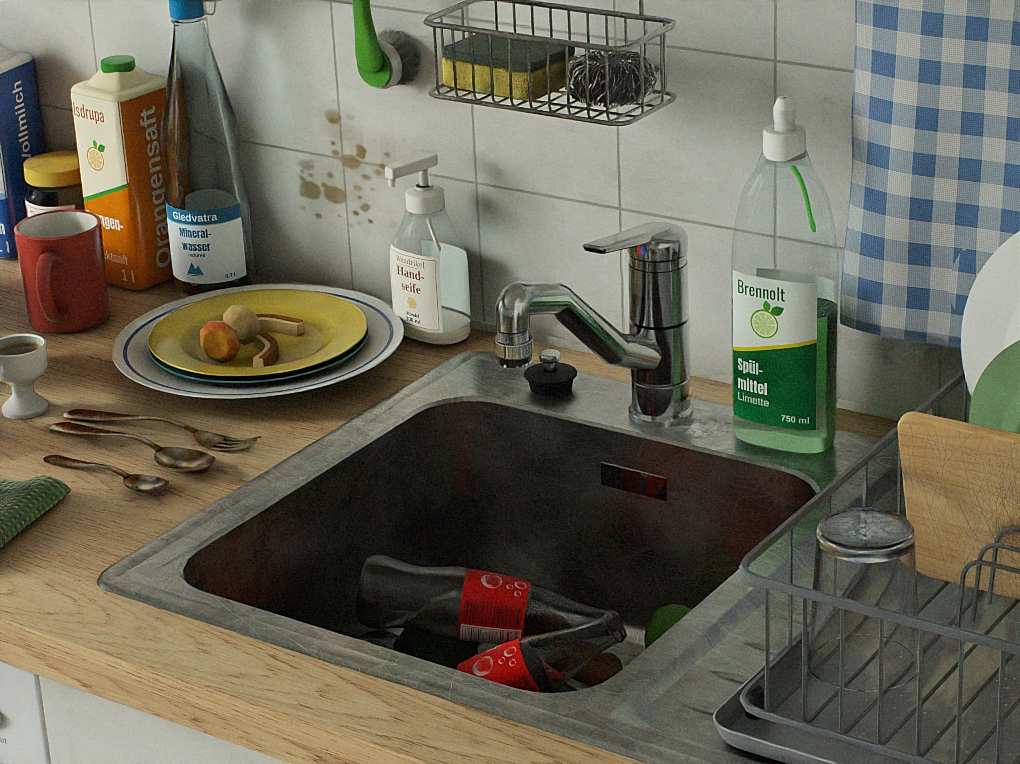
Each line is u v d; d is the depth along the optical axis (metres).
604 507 2.016
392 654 1.664
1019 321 1.670
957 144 1.783
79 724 1.773
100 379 2.132
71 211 2.259
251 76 2.250
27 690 1.801
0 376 2.044
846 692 1.593
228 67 2.262
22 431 2.037
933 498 1.635
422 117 2.152
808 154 1.941
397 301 2.171
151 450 1.991
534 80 1.918
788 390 1.898
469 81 1.953
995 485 1.597
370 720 1.591
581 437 2.008
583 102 1.905
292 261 2.306
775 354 1.891
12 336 2.074
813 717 1.524
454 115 2.131
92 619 1.733
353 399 2.068
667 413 1.981
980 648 1.637
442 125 2.142
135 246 2.299
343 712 1.601
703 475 1.949
